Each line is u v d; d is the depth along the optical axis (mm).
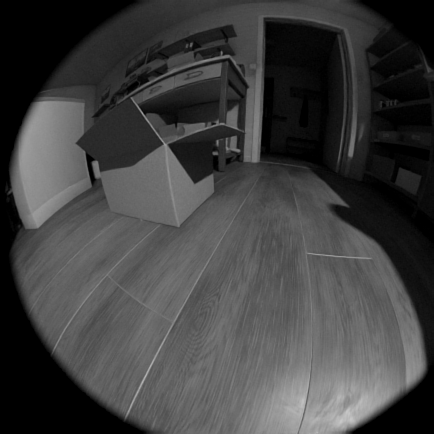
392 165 688
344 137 1132
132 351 75
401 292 138
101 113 1307
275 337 131
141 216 349
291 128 2877
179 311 154
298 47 1166
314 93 2240
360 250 275
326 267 239
